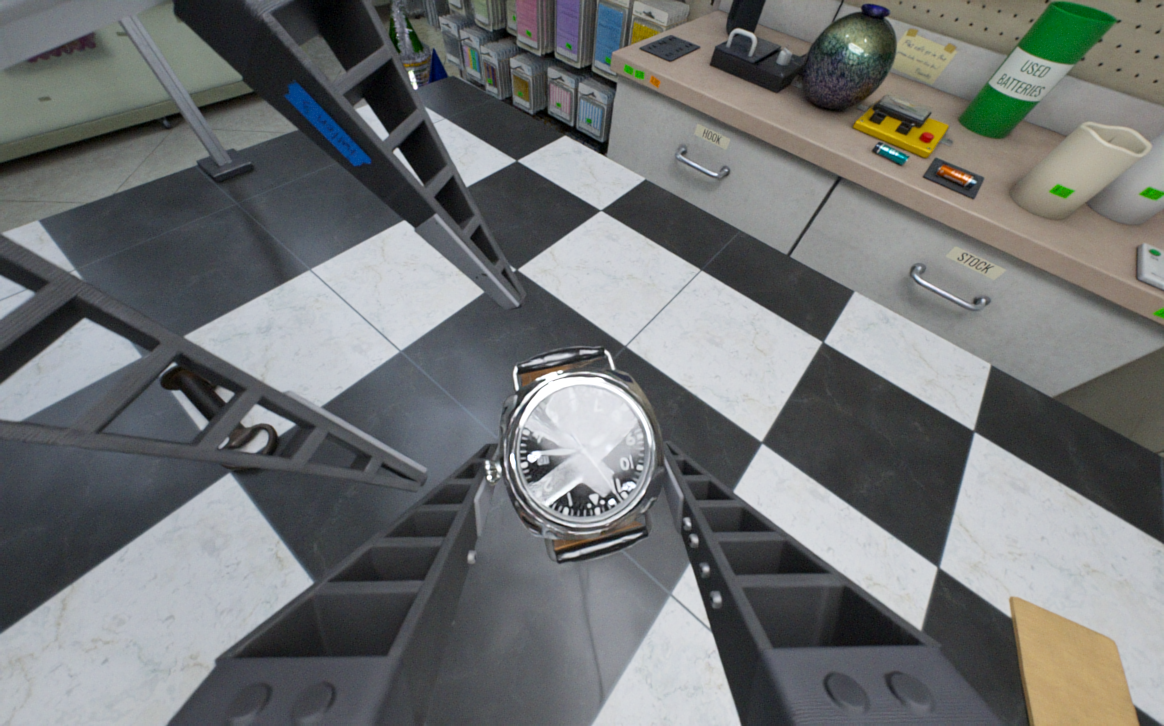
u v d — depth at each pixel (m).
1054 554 0.444
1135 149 0.509
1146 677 0.386
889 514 0.453
